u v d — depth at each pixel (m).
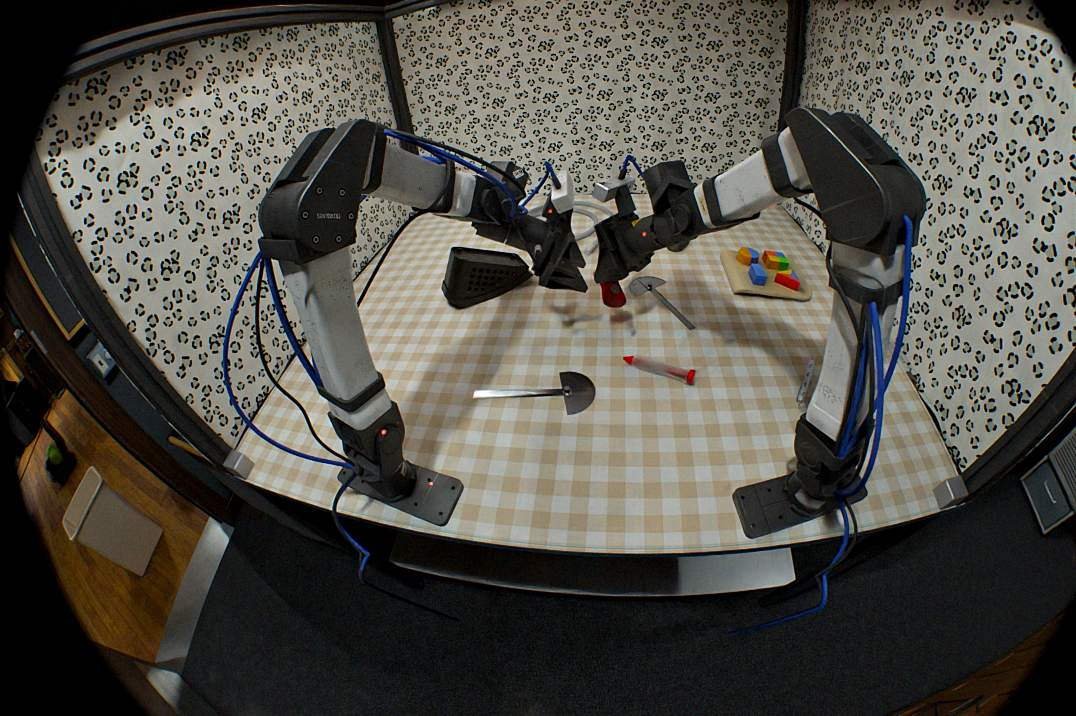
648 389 0.578
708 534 0.398
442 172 0.398
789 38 0.756
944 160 0.393
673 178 0.484
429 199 0.393
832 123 0.221
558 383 0.602
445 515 0.430
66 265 0.174
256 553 1.113
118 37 0.143
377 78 0.886
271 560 1.102
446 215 0.483
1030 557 0.656
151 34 0.199
